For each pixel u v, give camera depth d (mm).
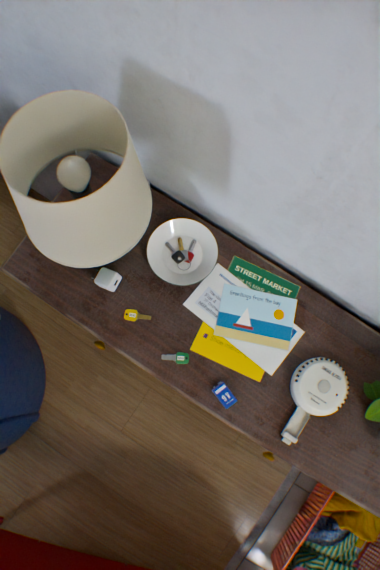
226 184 775
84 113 642
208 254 886
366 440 826
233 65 500
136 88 665
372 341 870
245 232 904
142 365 851
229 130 626
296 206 699
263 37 434
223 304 876
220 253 904
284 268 944
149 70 603
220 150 688
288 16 390
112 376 1629
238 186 756
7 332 1248
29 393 1387
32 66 787
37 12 614
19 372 1270
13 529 1492
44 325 1665
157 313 874
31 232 668
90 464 1556
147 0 476
